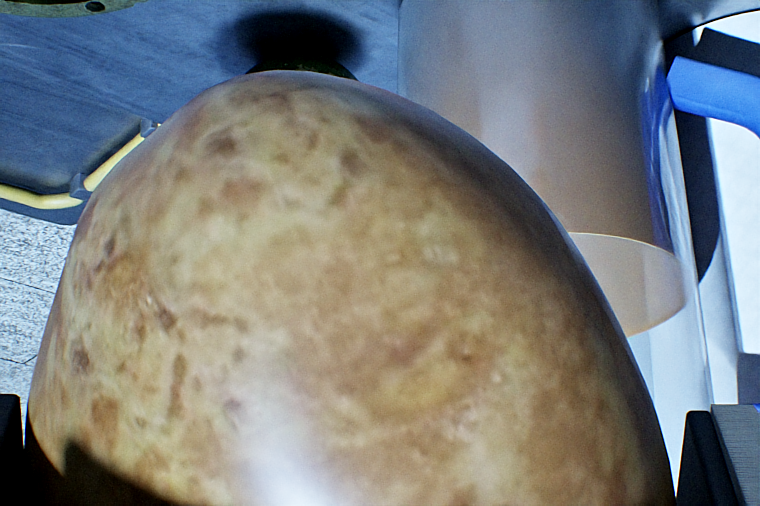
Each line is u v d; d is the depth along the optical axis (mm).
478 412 118
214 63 736
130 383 123
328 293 118
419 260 120
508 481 118
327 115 125
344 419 117
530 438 119
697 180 691
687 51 714
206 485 119
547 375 121
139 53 727
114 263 126
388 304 119
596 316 127
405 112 129
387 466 117
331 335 118
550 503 118
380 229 120
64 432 130
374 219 120
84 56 729
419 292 119
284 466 117
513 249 124
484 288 121
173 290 121
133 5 689
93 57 729
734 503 132
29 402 140
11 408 142
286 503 117
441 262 120
